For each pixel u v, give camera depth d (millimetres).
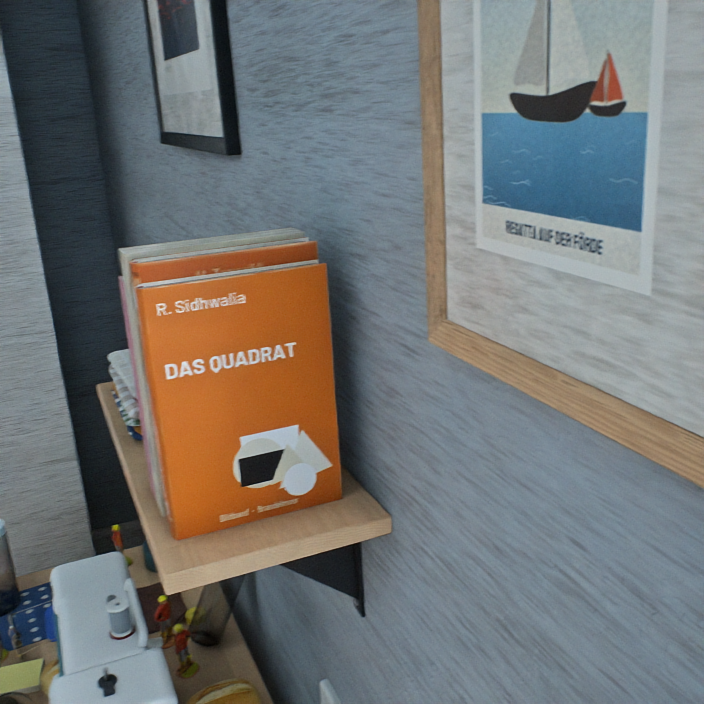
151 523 775
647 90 351
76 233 2756
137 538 3128
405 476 719
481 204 494
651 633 436
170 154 1513
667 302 362
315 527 750
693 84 327
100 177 2739
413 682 790
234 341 710
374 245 694
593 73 381
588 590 484
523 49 428
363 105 665
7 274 2125
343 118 710
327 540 741
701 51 321
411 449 696
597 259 401
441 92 514
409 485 714
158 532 758
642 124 357
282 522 762
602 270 399
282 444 756
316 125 774
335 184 755
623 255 383
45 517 2339
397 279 662
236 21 963
